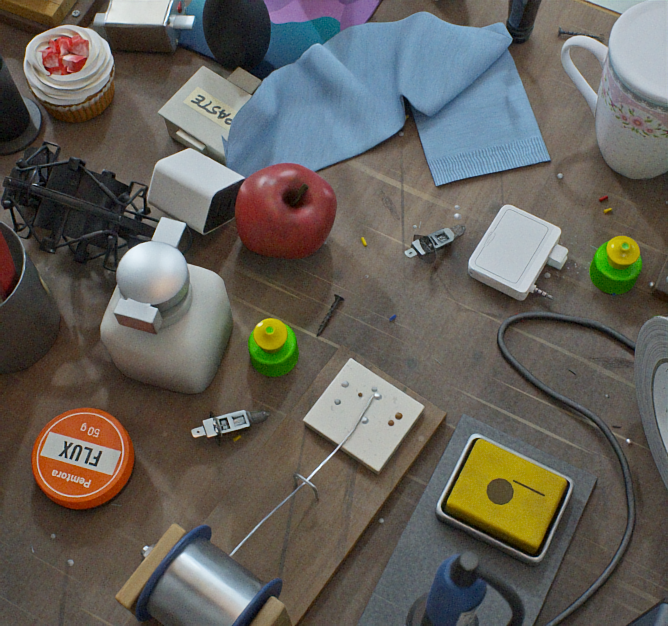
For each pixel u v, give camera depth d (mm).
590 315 711
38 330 683
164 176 713
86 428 661
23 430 686
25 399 696
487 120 779
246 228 691
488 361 698
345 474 657
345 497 650
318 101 785
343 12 826
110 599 637
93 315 721
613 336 700
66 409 692
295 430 670
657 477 661
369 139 770
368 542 648
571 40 711
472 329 709
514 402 685
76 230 675
